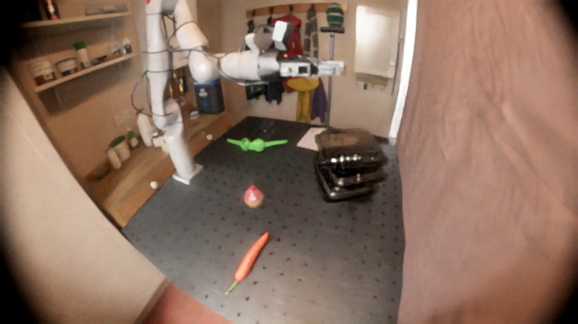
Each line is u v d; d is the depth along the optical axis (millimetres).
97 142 750
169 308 855
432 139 446
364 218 587
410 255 410
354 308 351
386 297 362
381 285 393
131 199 714
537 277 64
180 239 502
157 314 790
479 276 140
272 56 334
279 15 1362
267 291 398
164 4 306
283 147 938
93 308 397
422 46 545
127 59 753
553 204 68
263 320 332
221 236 530
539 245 73
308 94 1653
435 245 302
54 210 315
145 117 928
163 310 828
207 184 721
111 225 586
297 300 380
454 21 266
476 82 227
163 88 485
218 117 1325
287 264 466
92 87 630
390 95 1483
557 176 68
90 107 652
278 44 331
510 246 108
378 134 1742
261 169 801
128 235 471
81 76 512
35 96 329
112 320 475
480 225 180
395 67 1316
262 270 448
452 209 276
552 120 76
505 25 120
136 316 632
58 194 334
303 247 510
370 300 363
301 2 1236
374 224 564
